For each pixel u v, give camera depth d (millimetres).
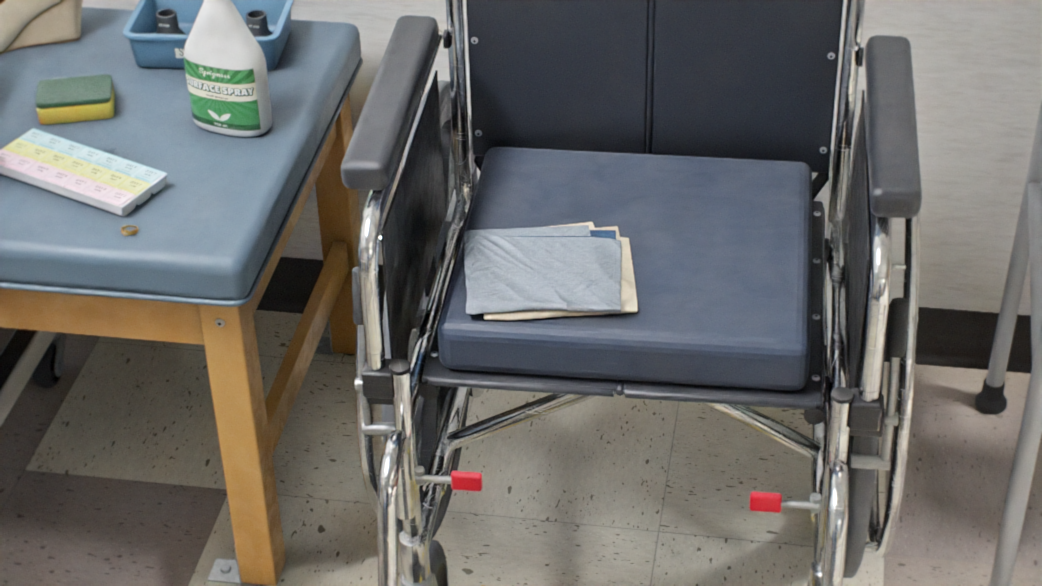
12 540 2596
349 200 2732
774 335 1998
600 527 2593
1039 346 2158
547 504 2632
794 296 2053
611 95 2289
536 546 2565
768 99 2265
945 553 2538
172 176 2315
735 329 2008
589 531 2587
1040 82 2570
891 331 2015
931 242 2749
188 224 2230
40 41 2587
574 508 2625
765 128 2289
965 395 2806
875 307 1899
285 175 2326
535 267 2092
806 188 2231
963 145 2646
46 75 2525
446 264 2287
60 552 2575
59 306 2287
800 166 2265
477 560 2546
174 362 2909
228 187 2293
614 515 2612
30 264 2209
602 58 2261
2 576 2540
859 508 2192
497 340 2023
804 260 2111
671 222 2174
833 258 2281
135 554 2569
